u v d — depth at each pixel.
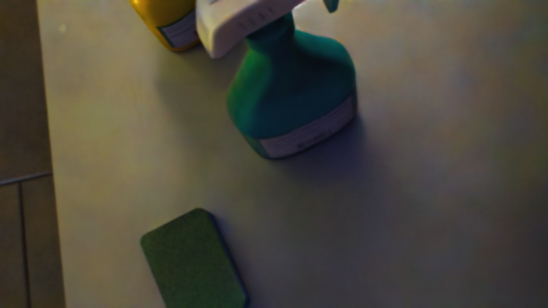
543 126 0.561
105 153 0.621
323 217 0.574
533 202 0.548
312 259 0.567
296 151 0.573
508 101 0.571
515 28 0.585
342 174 0.580
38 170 1.638
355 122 0.589
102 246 0.601
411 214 0.562
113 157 0.619
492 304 0.535
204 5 0.347
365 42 0.605
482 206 0.554
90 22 0.656
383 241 0.561
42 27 0.664
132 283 0.588
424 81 0.587
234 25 0.348
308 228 0.574
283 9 0.356
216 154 0.603
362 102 0.592
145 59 0.637
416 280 0.549
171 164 0.608
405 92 0.588
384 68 0.596
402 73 0.592
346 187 0.577
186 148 0.609
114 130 0.625
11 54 1.728
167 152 0.611
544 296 0.530
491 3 0.594
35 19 1.740
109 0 0.659
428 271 0.549
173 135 0.614
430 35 0.596
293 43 0.412
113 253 0.597
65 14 0.663
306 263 0.567
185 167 0.605
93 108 0.634
